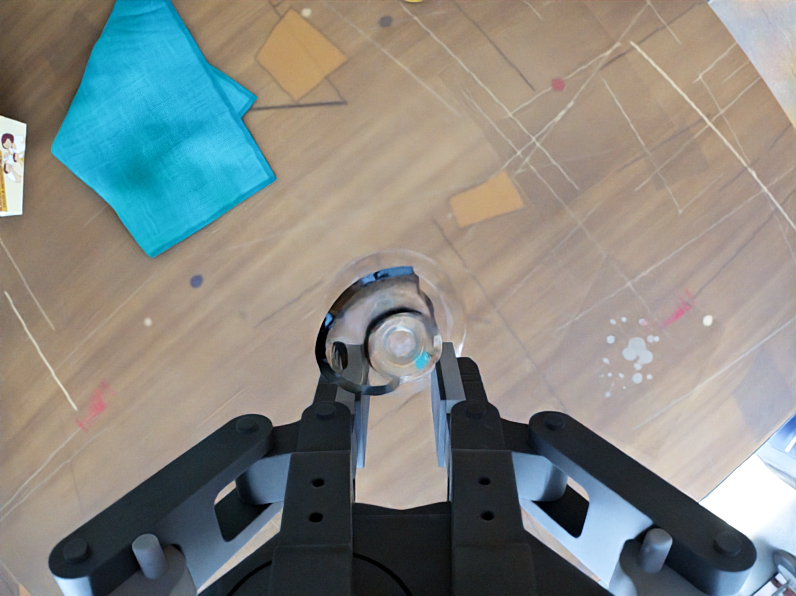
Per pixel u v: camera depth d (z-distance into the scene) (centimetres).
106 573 7.5
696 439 34.3
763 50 117.3
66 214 33.4
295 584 6.6
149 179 31.7
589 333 33.7
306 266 33.6
